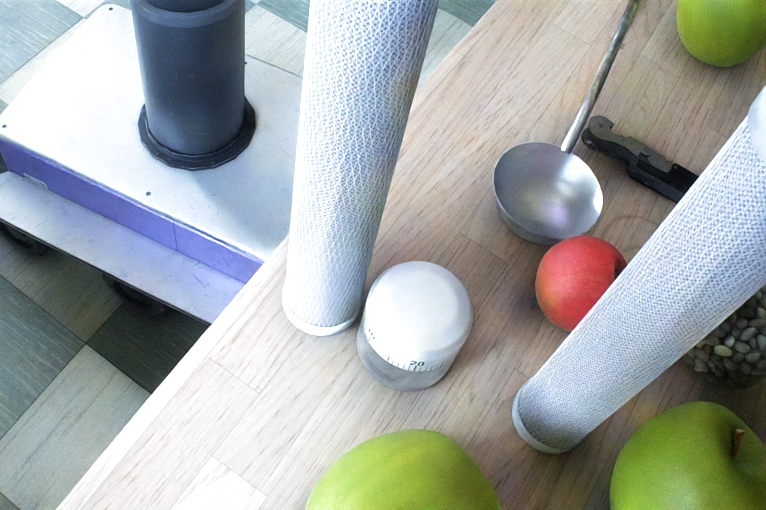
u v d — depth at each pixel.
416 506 0.347
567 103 0.609
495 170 0.520
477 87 0.602
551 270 0.474
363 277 0.454
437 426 0.460
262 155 1.312
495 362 0.487
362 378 0.468
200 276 1.302
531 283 0.520
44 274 1.442
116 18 1.422
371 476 0.358
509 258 0.527
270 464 0.434
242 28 1.115
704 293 0.287
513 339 0.497
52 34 1.742
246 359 0.463
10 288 1.415
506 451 0.459
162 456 0.426
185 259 1.313
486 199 0.549
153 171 1.264
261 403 0.451
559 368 0.404
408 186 0.544
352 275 0.423
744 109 0.643
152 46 1.065
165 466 0.423
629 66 0.644
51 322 1.396
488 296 0.510
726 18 0.599
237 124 1.276
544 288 0.476
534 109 0.600
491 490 0.374
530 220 0.543
